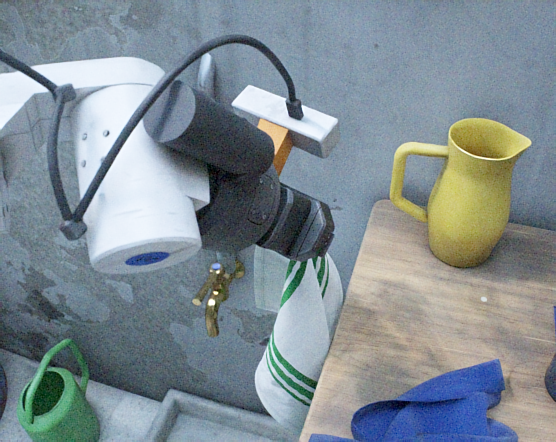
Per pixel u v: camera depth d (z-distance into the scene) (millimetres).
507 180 663
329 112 798
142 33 802
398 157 688
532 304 699
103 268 333
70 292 1340
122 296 1275
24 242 1262
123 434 1509
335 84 766
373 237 797
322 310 644
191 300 1200
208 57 794
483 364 598
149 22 787
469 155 636
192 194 339
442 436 549
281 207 454
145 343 1383
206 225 382
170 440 1457
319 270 641
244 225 409
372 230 807
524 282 727
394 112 766
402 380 631
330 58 742
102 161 301
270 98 473
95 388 1617
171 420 1470
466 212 680
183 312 1239
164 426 1430
